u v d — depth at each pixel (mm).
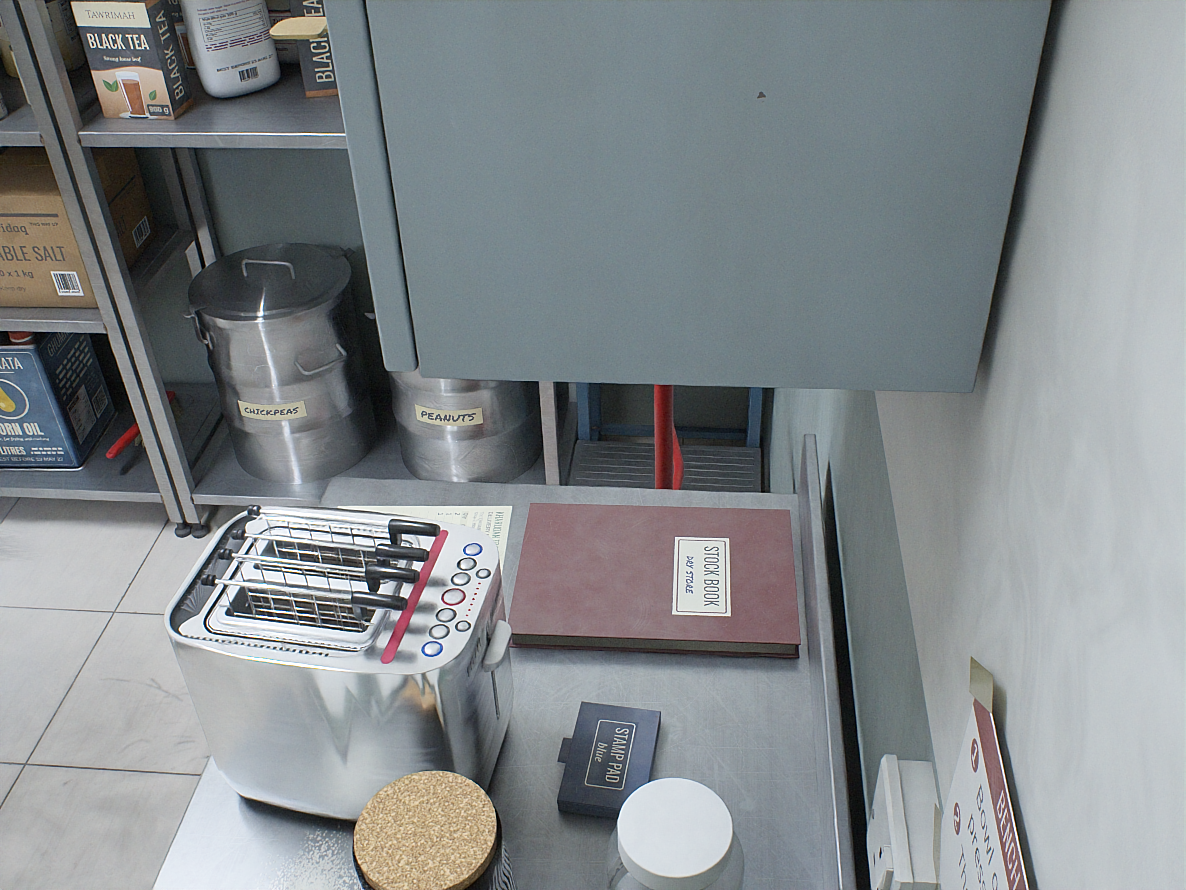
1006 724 538
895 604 855
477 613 942
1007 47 489
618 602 1227
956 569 654
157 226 2692
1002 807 512
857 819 1016
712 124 522
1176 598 350
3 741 2249
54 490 2656
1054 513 475
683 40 501
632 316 587
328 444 2606
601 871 1002
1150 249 381
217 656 921
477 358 612
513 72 516
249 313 2392
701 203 546
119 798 2136
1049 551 480
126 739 2243
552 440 2427
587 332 595
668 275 571
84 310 2396
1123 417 400
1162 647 360
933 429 734
